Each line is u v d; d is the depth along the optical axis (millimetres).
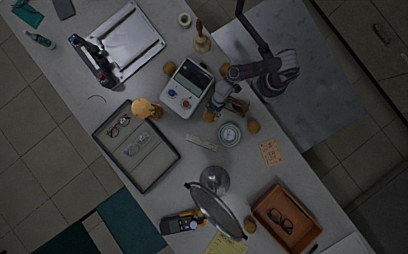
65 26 731
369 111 1434
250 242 709
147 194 720
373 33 1143
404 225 1067
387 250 1023
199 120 716
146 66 722
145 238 979
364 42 1227
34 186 1499
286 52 421
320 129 863
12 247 1501
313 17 1448
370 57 1258
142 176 714
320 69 864
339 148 1439
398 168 1396
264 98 825
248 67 434
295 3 868
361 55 1305
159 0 722
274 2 871
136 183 709
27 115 1503
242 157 711
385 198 1279
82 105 728
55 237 750
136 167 715
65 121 1495
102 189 1485
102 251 1483
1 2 738
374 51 1208
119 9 726
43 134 1499
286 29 869
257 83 801
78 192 1490
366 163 1433
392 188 1305
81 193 1489
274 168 708
